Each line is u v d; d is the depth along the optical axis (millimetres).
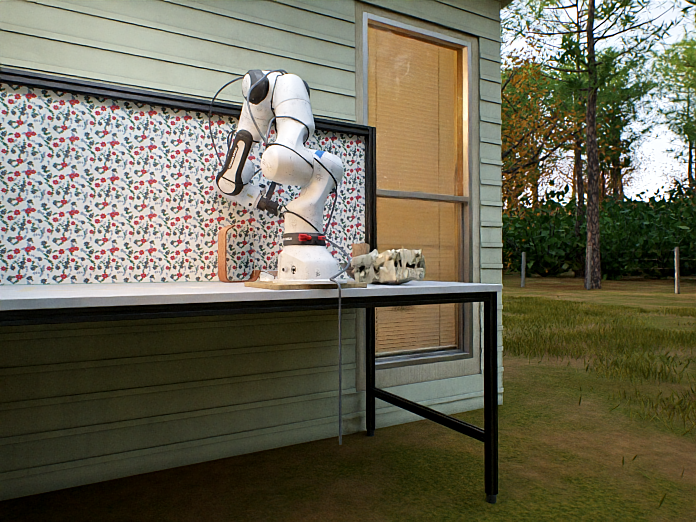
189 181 1927
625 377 3356
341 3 2317
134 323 1868
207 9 2006
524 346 4171
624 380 3251
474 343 2710
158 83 1912
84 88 1717
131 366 1861
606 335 5100
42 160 1687
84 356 1786
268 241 2084
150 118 1859
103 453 1812
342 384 2298
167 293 1148
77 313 1053
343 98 2317
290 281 1343
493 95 2787
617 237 21446
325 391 2255
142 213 1842
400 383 2468
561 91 17672
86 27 1800
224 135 1997
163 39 1929
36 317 1016
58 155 1711
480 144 2735
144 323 1885
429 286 1500
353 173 2292
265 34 2133
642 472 1841
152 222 1859
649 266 23814
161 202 1875
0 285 1626
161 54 1918
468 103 2707
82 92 1723
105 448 1815
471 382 2684
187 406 1959
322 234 1435
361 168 2313
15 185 1649
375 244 2300
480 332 2726
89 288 1409
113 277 1792
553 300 10172
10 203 1642
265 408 2115
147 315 1114
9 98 1643
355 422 2330
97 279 1766
